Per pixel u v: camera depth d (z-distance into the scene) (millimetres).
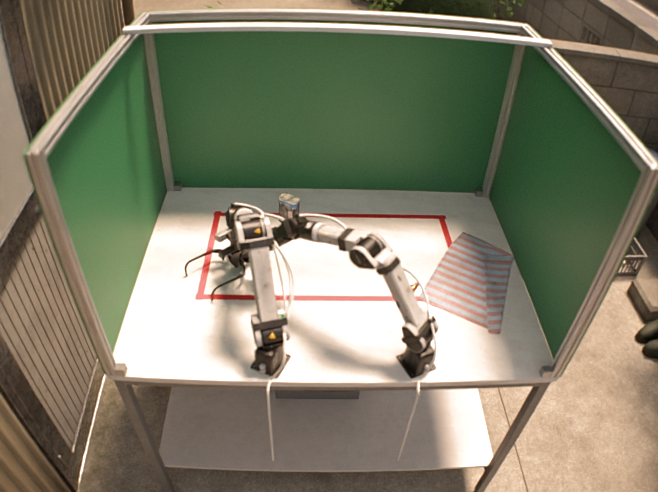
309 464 1990
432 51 1831
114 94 1512
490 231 2044
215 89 1924
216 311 1698
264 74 1889
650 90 3078
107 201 1500
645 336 2717
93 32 2312
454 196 2213
